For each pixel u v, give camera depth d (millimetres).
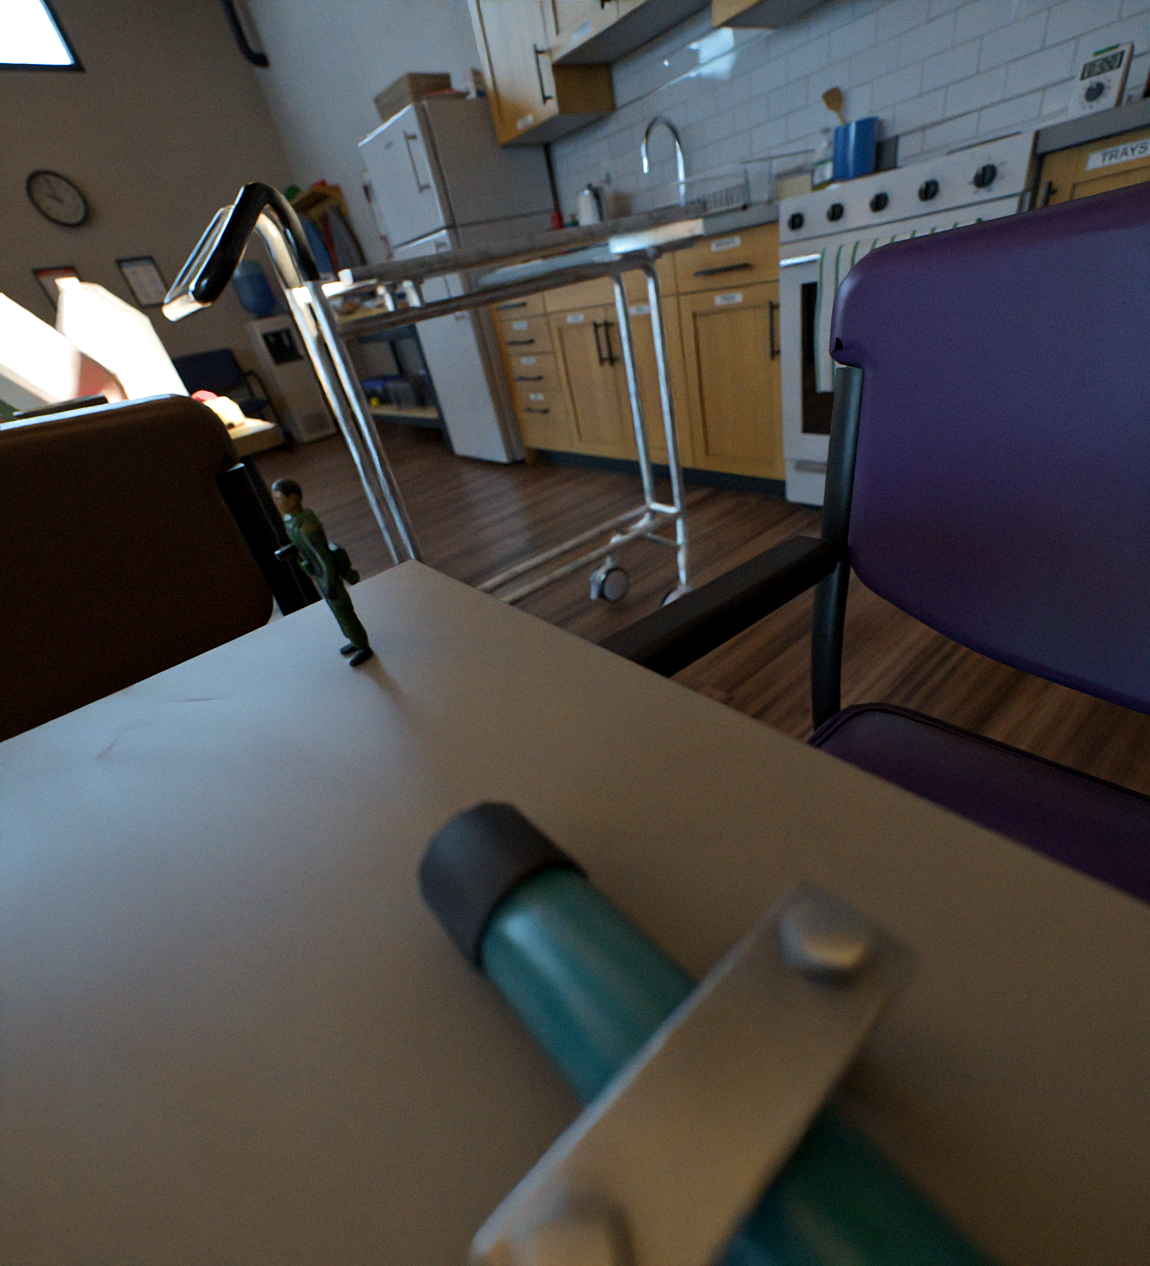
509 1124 130
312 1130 136
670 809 194
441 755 238
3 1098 157
